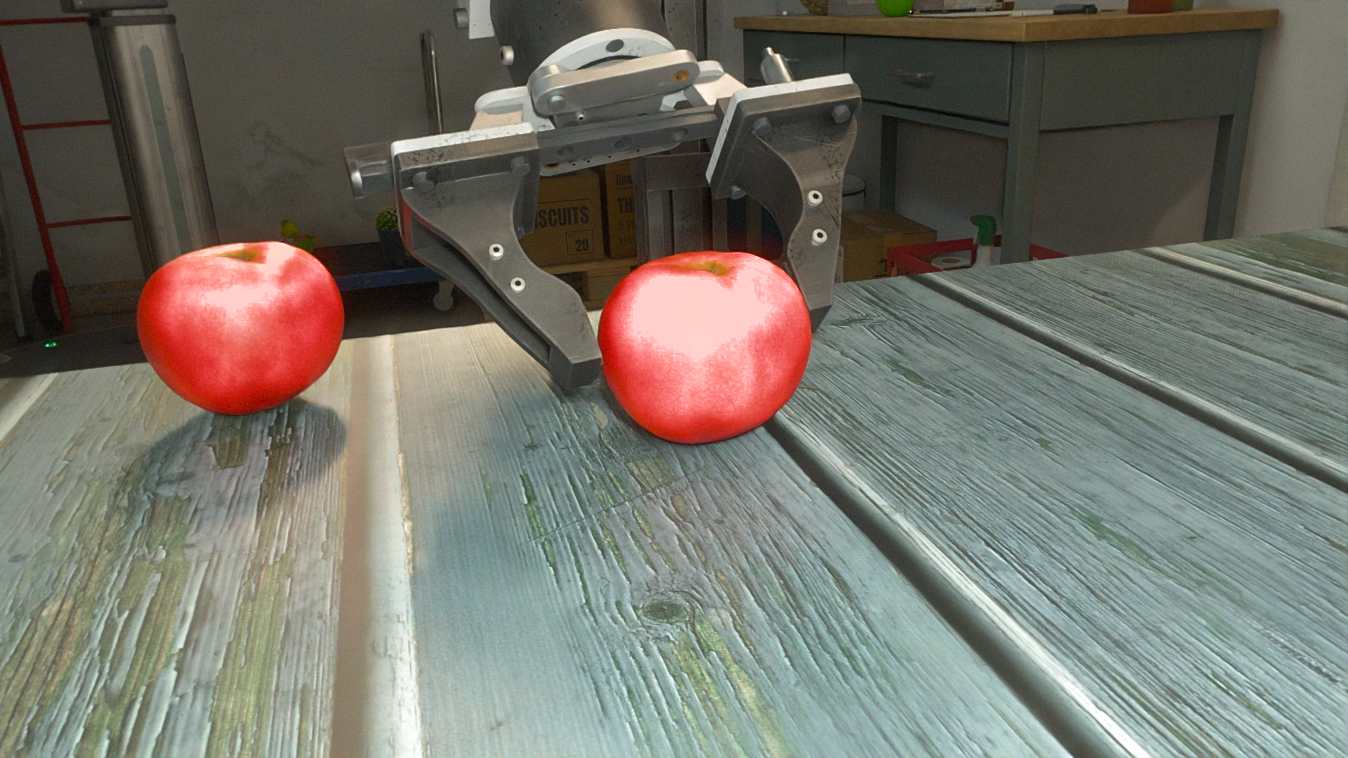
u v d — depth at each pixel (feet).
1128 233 7.157
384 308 11.234
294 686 0.706
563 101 1.082
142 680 0.719
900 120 9.995
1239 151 5.994
